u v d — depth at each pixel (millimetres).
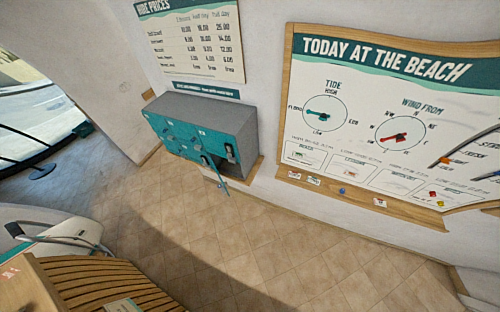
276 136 932
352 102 571
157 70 910
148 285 1203
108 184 2128
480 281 1069
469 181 558
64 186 2117
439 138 497
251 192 1821
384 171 746
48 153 2602
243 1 469
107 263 1119
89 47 1282
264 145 1046
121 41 1527
